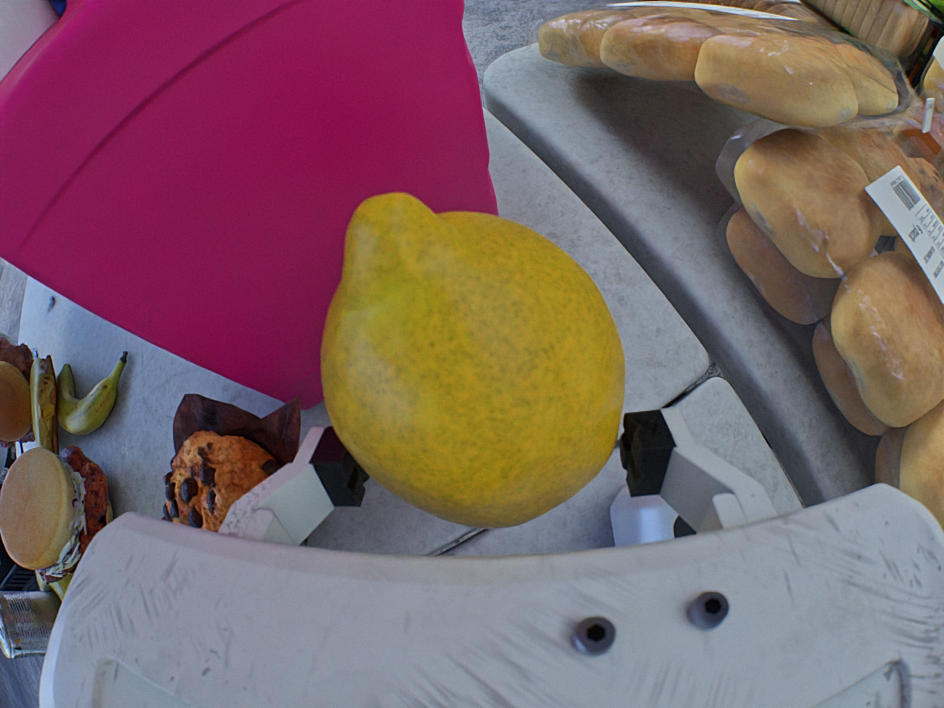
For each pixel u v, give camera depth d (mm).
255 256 123
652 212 262
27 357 246
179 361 273
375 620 53
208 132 77
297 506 95
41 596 181
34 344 331
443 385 68
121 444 259
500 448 72
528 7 1574
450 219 80
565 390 73
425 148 125
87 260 76
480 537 213
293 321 165
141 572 56
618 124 291
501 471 75
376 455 78
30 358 251
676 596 51
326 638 50
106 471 253
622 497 173
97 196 66
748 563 52
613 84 309
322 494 102
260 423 194
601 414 82
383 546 216
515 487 79
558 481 84
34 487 162
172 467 173
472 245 74
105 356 291
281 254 130
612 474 215
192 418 199
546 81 317
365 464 84
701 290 241
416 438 71
